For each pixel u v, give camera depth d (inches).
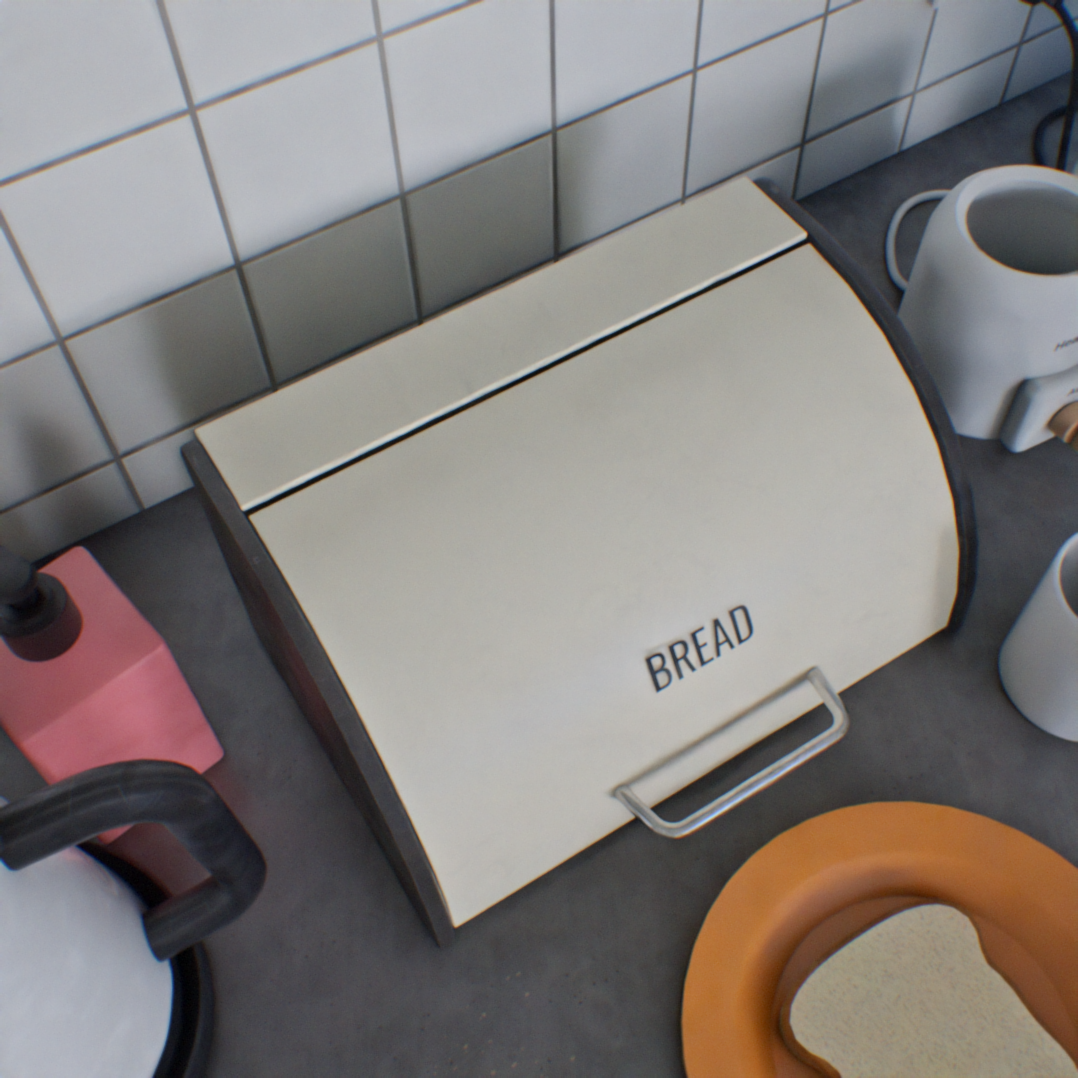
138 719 24.25
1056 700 26.34
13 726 22.49
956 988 23.80
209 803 19.66
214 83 23.78
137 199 24.68
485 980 24.77
